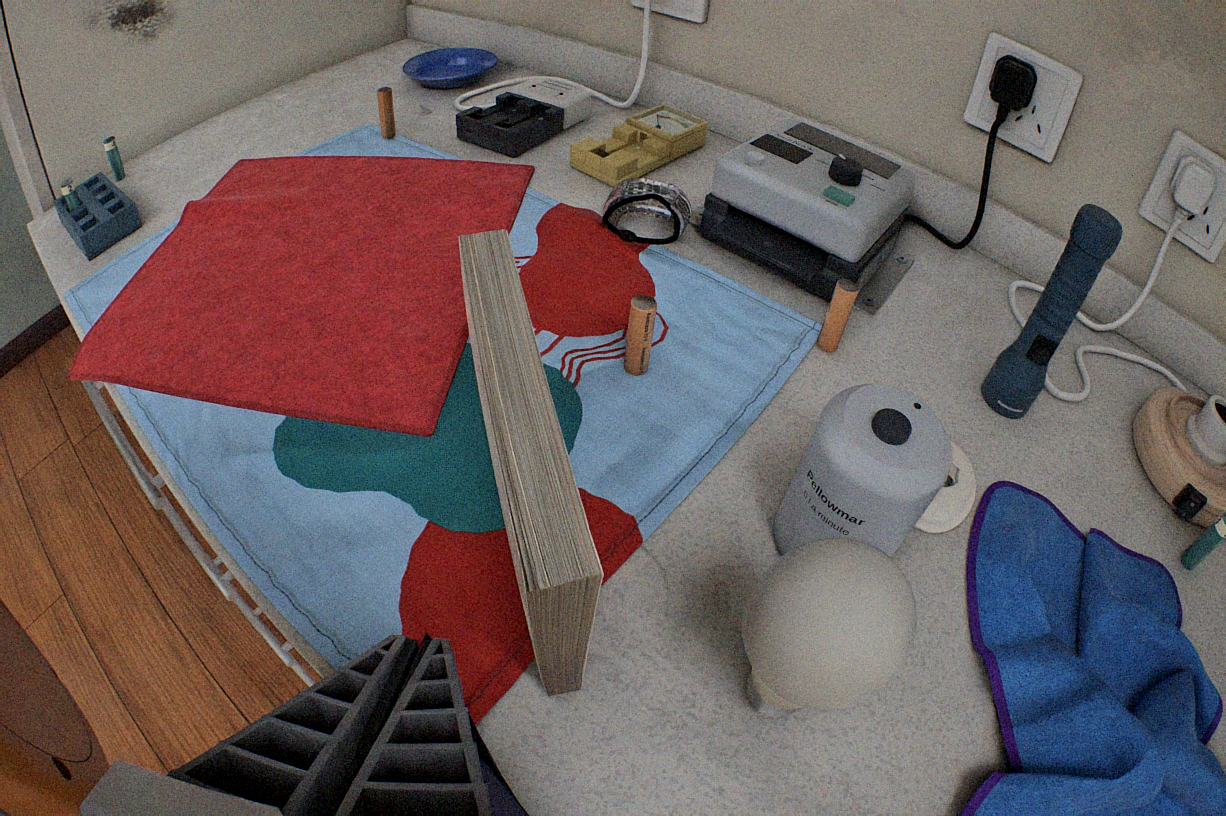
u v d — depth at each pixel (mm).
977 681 271
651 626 288
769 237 461
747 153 451
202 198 501
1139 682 260
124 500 1203
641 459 352
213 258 441
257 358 374
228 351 376
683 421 372
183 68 568
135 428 330
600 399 378
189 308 401
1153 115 373
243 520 300
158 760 842
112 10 452
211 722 922
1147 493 358
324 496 316
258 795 68
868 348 431
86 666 923
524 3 686
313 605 275
